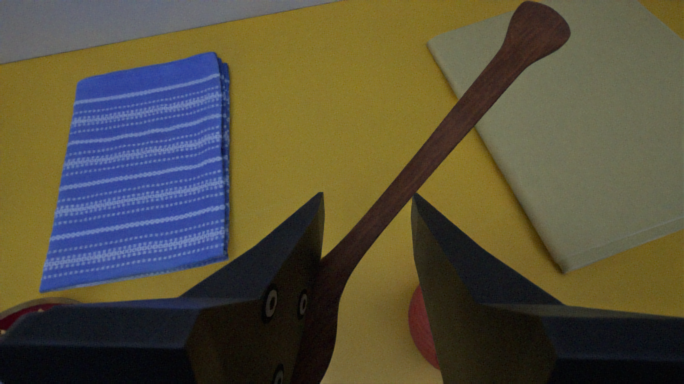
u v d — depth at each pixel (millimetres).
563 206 311
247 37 450
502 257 324
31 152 400
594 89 357
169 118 394
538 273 317
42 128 413
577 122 344
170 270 332
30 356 50
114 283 336
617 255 319
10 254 353
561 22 142
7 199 378
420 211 110
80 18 423
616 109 344
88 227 348
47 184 383
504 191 349
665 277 309
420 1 457
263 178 370
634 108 341
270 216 353
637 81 354
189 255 326
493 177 355
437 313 98
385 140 379
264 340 78
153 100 404
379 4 460
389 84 408
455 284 82
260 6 452
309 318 122
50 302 312
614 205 305
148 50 451
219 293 75
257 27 456
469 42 407
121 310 53
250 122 399
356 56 428
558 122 347
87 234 346
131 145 382
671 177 308
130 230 345
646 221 296
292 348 98
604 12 397
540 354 50
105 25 436
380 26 444
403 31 439
